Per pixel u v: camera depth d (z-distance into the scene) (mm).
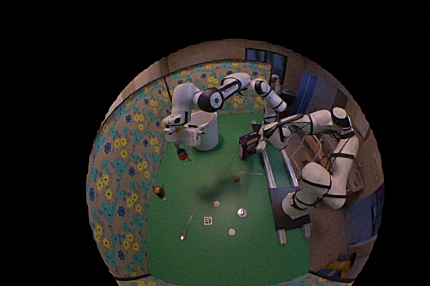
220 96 295
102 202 225
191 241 603
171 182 783
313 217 1381
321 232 1269
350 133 190
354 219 1262
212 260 557
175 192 746
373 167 482
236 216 673
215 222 657
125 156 427
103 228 191
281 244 590
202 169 828
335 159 277
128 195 474
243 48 723
